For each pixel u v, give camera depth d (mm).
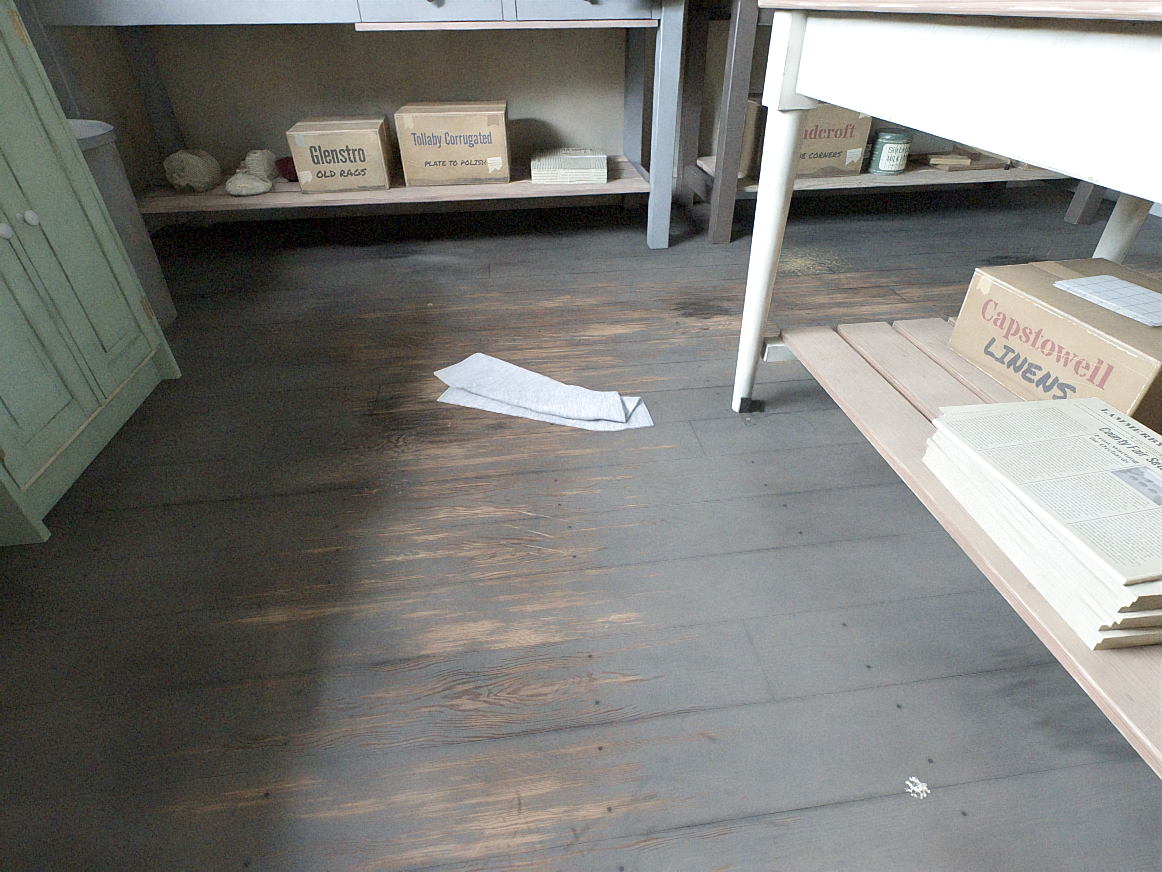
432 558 1050
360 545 1076
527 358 1632
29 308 1095
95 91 2259
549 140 2657
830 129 2309
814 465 1252
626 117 2566
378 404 1451
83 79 2198
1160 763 583
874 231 2494
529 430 1360
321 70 2402
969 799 730
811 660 884
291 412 1425
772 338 1345
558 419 1388
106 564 1044
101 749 786
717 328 1773
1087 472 758
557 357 1635
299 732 802
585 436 1340
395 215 2721
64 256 1195
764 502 1161
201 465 1265
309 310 1893
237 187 2131
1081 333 971
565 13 1880
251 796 738
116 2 1724
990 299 1137
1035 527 740
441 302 1937
